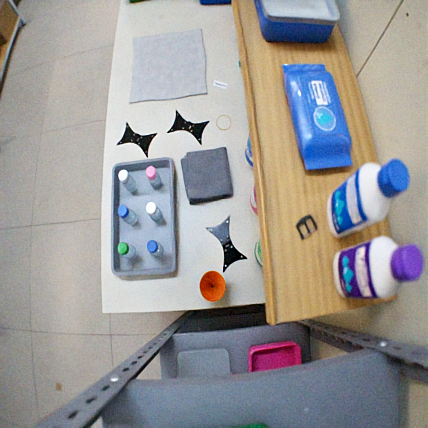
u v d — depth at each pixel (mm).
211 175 818
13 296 1478
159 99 888
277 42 397
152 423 268
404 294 306
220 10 979
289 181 351
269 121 368
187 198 803
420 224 273
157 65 919
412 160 280
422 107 248
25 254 1532
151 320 1463
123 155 855
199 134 864
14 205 1597
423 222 267
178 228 808
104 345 1433
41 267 1517
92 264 1523
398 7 249
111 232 766
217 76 911
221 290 703
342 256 303
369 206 240
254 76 383
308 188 349
